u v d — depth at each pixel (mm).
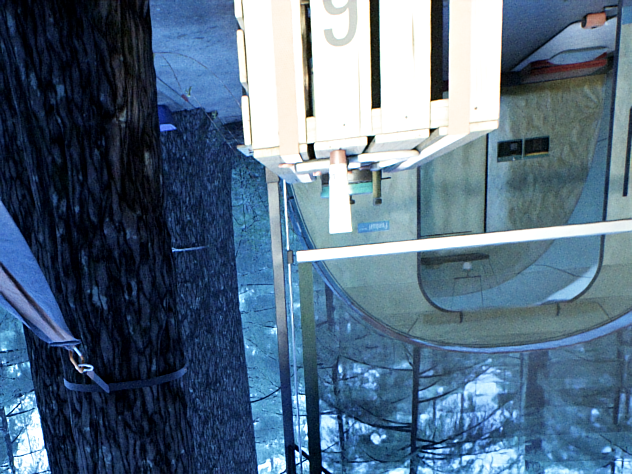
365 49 937
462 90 934
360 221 4818
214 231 9530
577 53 5906
